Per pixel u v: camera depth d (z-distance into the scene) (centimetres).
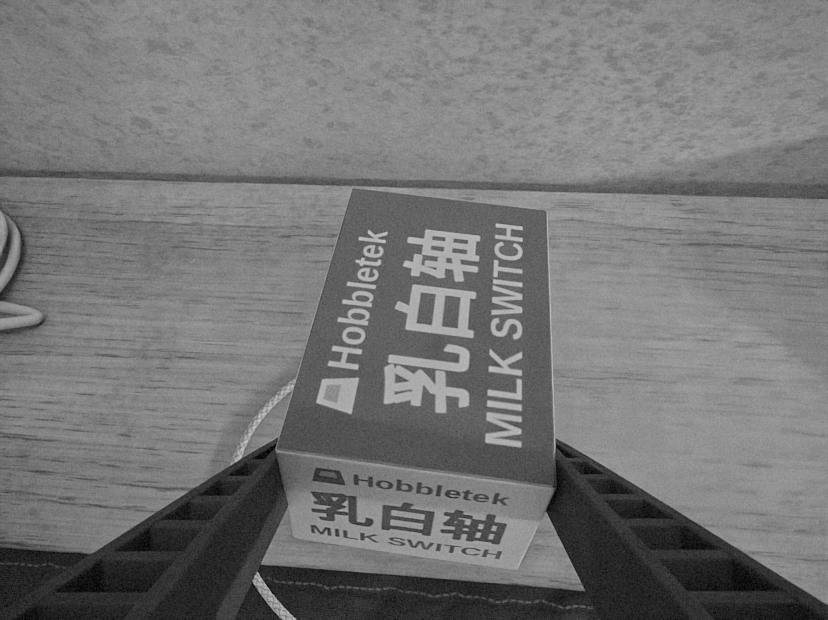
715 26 25.1
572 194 32.3
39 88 30.8
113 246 32.3
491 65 27.6
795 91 27.7
